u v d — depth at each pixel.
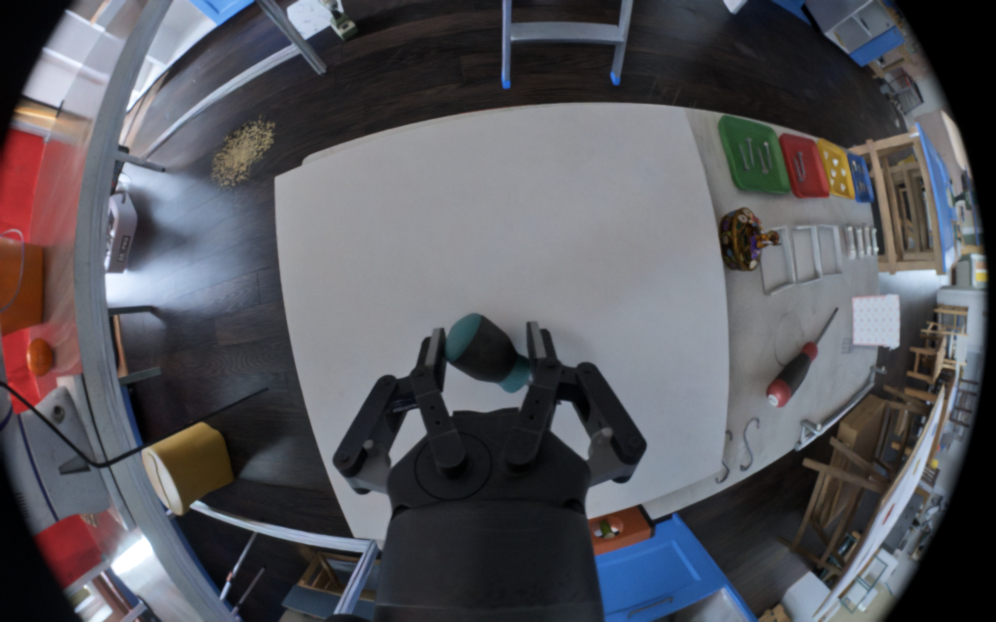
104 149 0.165
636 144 0.197
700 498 0.247
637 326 0.205
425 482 0.105
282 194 0.208
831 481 0.910
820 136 0.878
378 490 0.114
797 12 0.776
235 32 0.959
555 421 0.210
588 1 0.911
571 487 0.098
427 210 0.205
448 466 0.102
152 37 0.176
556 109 0.198
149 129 1.007
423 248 0.207
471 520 0.069
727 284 0.235
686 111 0.228
